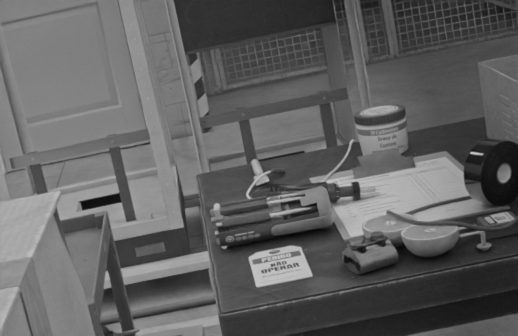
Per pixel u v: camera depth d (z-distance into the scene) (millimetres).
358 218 1504
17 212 725
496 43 6627
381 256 1301
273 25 3681
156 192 4051
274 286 1340
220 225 1494
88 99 5974
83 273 1639
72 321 710
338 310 1286
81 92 5963
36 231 669
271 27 3684
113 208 3975
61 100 5983
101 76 5929
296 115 5893
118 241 3656
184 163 5413
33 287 607
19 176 5985
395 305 1280
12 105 4291
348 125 3918
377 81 6291
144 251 4201
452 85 5763
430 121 5125
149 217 3754
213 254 1509
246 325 1298
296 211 1478
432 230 1309
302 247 1453
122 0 3398
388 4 6739
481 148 1398
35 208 724
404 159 1688
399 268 1301
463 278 1265
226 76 7585
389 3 6736
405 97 5732
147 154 5790
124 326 1903
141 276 3597
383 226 1364
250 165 1928
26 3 5816
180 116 5959
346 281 1301
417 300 1277
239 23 3685
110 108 5983
